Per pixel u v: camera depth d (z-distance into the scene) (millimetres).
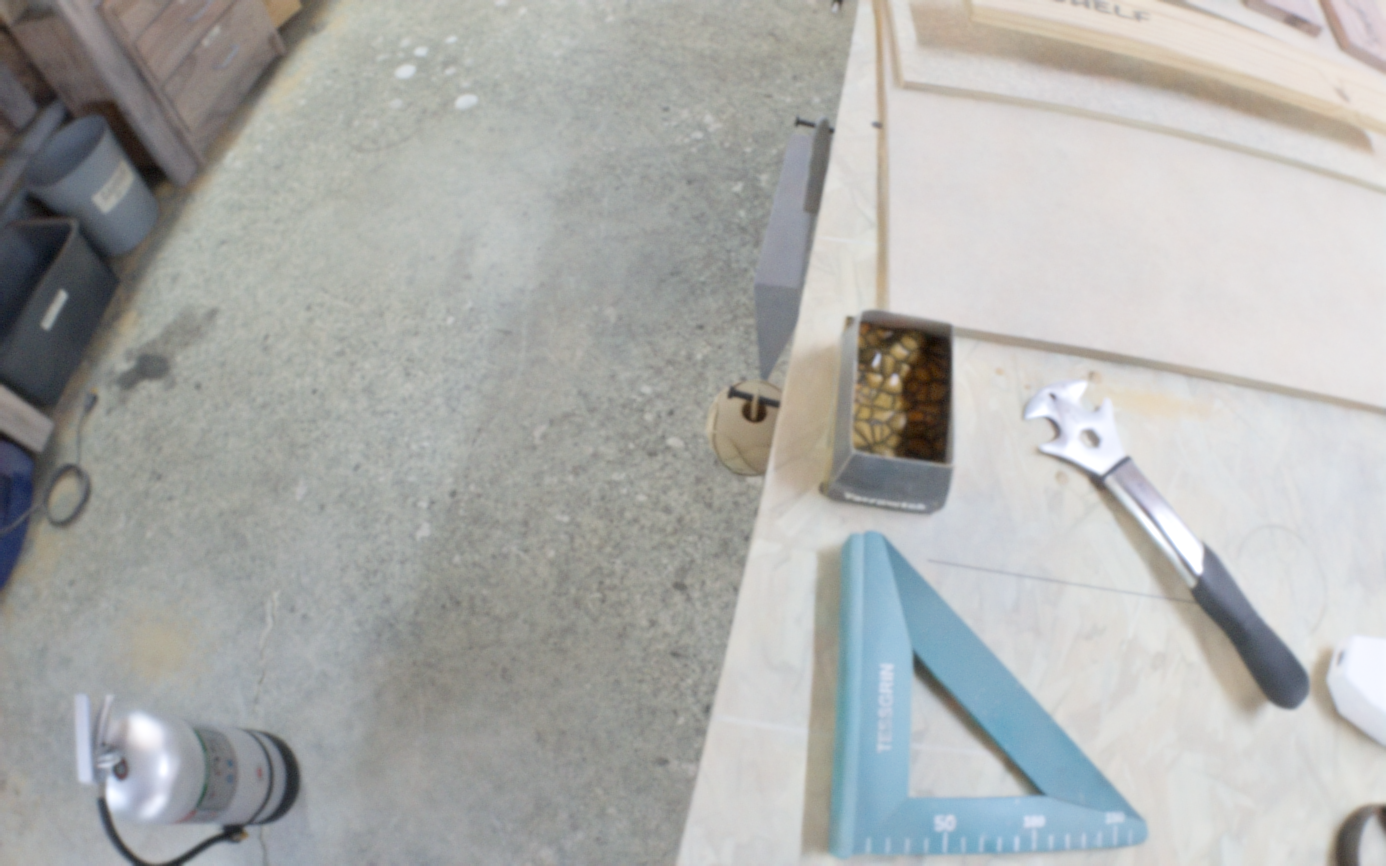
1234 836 329
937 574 402
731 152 1864
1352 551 400
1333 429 441
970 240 491
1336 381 445
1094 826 332
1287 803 334
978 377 457
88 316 1617
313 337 1624
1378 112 510
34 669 1261
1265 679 342
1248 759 348
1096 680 373
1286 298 477
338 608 1348
